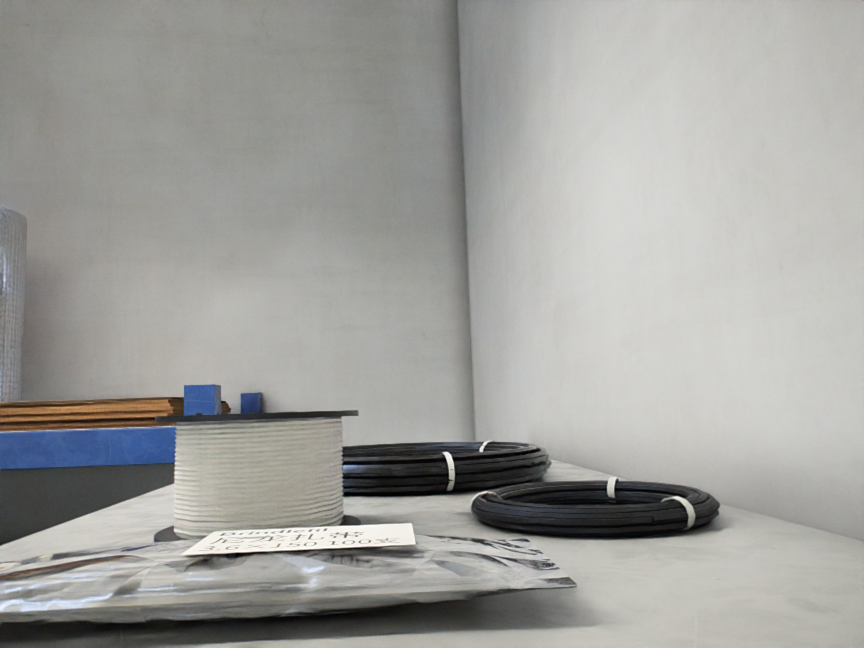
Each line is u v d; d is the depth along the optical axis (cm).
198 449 33.3
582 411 73.1
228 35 158.9
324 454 35.0
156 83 156.3
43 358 147.2
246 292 152.1
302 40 160.1
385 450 69.9
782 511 37.6
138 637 19.5
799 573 24.2
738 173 41.2
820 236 33.9
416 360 153.0
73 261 150.1
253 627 20.1
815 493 34.7
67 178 152.2
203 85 157.0
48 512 143.5
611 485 42.0
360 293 153.9
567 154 76.3
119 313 149.5
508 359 112.0
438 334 154.1
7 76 153.9
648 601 21.4
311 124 157.8
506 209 110.6
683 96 48.1
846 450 32.4
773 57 37.4
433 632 19.1
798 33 35.2
